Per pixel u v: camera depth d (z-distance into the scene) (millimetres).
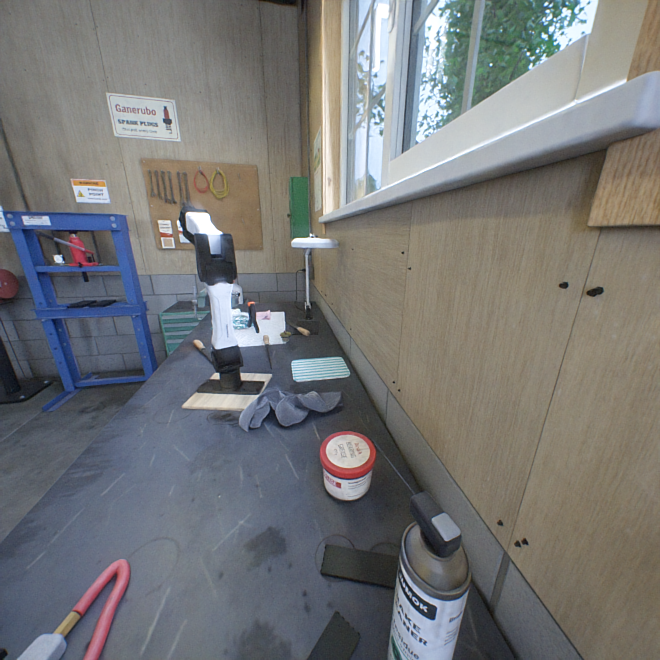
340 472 481
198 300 1685
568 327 253
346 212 898
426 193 451
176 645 331
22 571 400
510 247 311
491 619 357
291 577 398
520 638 329
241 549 432
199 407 774
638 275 201
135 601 370
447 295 434
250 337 1315
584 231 235
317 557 423
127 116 2231
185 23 2141
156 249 2566
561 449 266
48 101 2106
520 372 307
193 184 2474
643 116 170
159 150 2346
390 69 714
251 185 2554
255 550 431
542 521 290
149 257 2573
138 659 319
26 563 410
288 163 2587
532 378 293
